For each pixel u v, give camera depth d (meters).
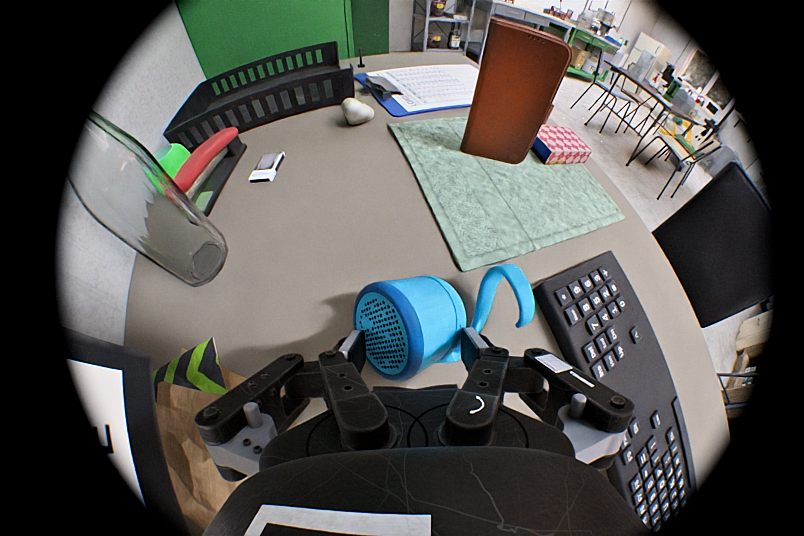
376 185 0.257
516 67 0.173
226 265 0.203
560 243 0.239
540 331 0.194
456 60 0.496
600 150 1.695
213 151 0.216
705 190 0.362
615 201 0.286
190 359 0.155
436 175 0.264
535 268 0.223
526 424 0.053
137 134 0.196
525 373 0.094
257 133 0.305
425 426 0.057
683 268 0.496
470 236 0.229
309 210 0.237
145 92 0.194
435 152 0.284
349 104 0.276
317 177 0.259
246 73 0.362
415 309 0.122
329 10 0.399
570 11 1.831
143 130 0.209
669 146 1.222
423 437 0.052
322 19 0.416
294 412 0.083
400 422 0.059
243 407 0.056
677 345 0.188
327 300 0.196
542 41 0.143
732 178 0.270
